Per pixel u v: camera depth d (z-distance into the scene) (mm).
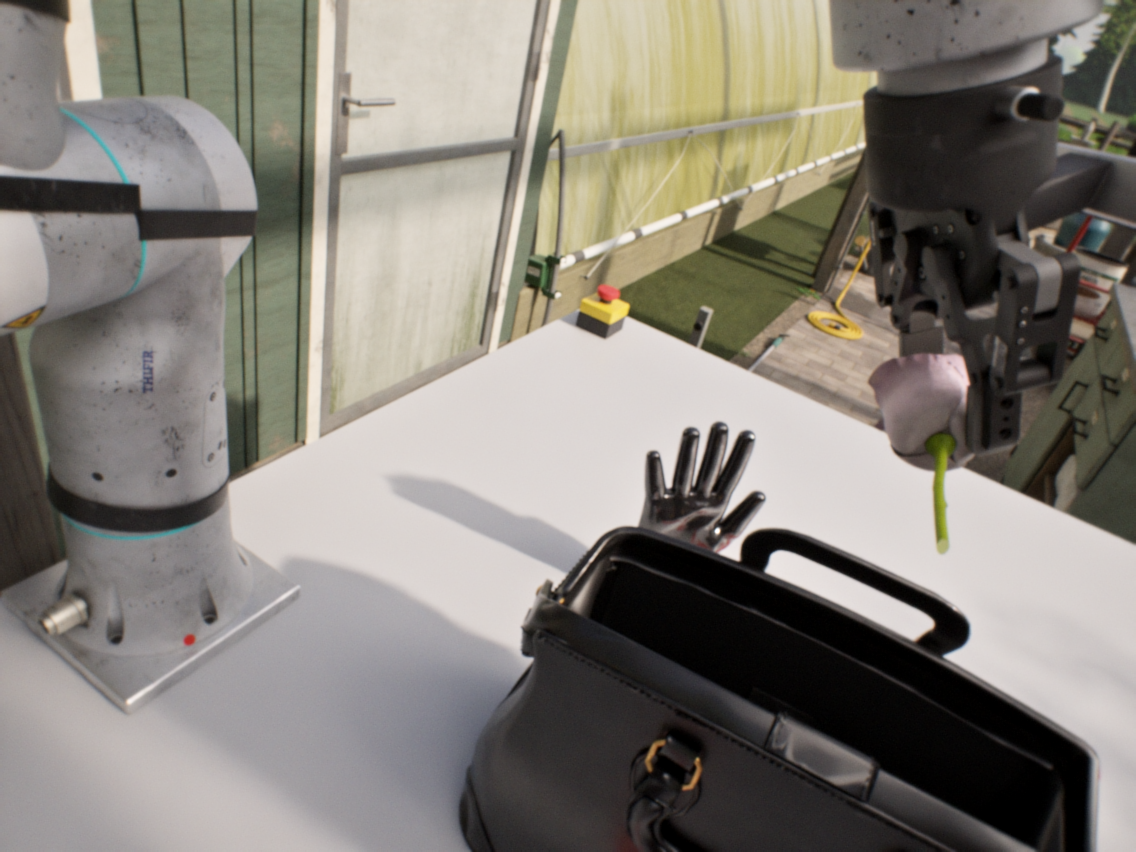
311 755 606
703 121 4313
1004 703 502
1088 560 1107
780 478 1111
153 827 537
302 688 654
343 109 1894
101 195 422
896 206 322
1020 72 285
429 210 2407
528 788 502
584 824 489
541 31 2457
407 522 858
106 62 1379
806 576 933
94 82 1371
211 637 656
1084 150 337
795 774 396
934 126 294
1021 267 287
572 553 875
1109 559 1122
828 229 6172
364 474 912
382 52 1952
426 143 2253
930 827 380
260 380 2072
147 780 563
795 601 552
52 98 403
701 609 594
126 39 1391
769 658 588
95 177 424
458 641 733
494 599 789
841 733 587
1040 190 326
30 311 415
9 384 679
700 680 418
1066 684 871
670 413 1202
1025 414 3830
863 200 4420
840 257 4645
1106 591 1049
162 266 481
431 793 601
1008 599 984
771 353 3763
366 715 646
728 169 4911
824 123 6784
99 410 510
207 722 610
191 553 613
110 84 1402
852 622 535
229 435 2065
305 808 571
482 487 941
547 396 1162
